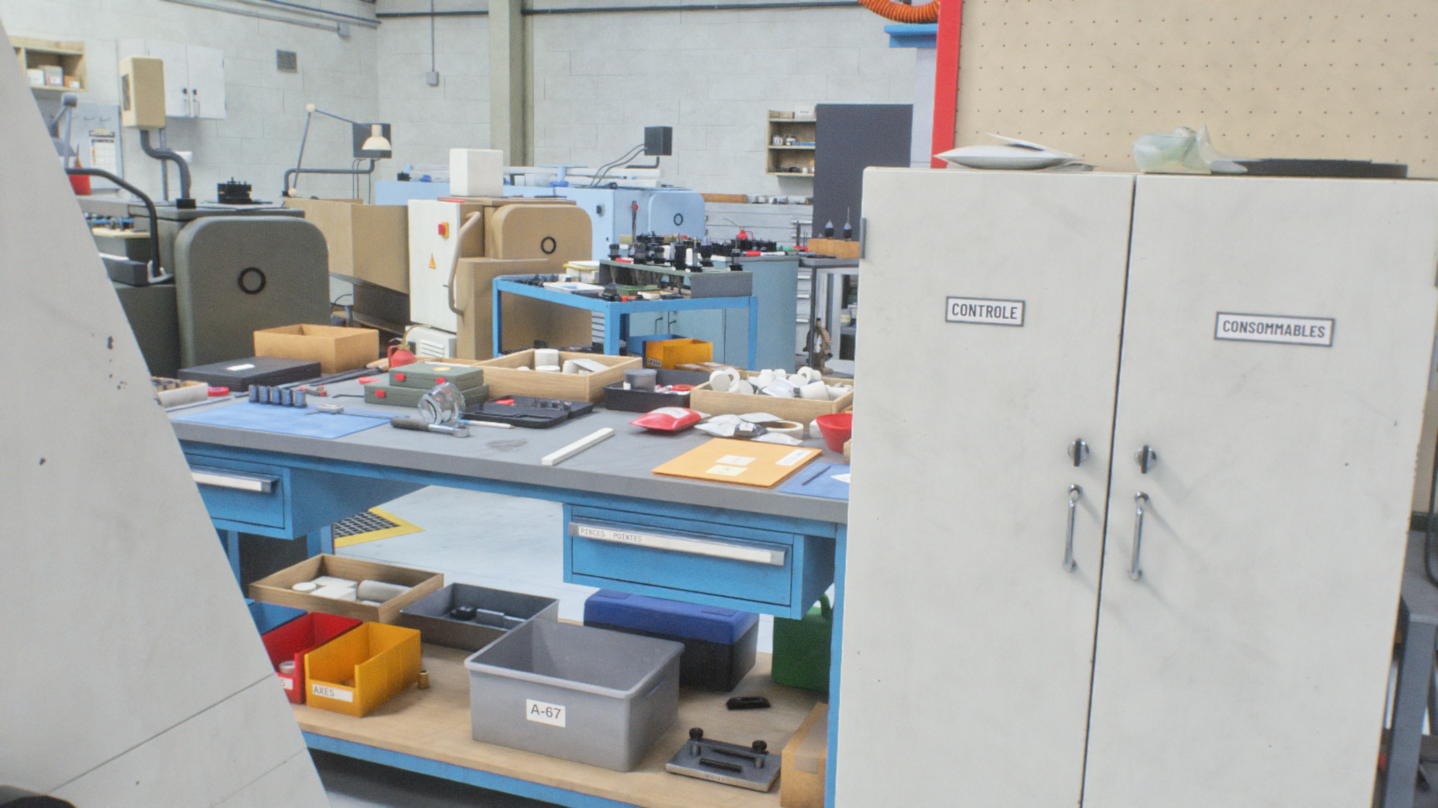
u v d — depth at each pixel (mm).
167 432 757
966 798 1876
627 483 2259
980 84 2197
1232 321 1625
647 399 2829
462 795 2784
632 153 10172
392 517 4940
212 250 3418
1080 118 2146
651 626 2928
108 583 724
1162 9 2070
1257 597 1674
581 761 2527
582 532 2315
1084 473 1730
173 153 3475
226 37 9202
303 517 2641
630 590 2334
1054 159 1681
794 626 2892
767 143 9458
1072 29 2126
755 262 6520
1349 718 1657
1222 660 1705
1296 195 1575
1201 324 1642
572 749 2530
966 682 1845
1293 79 2017
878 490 1845
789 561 2205
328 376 3185
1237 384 1638
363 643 2937
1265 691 1691
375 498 2876
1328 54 1992
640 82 10040
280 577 3369
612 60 10097
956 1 2175
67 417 687
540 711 2542
